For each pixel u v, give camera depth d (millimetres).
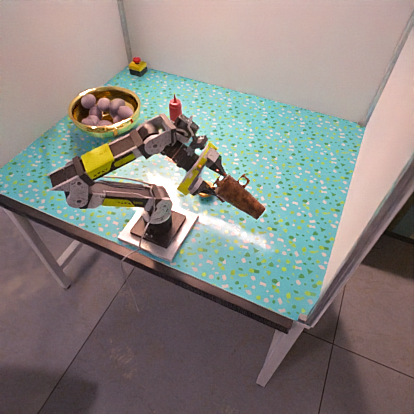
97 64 1651
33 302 1950
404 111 768
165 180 1319
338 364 1756
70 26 1424
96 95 1539
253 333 1852
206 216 1209
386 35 1267
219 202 1251
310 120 1572
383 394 1671
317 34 1367
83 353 1777
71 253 1905
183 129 866
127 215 1208
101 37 1613
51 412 1607
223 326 1874
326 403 1644
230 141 1471
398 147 689
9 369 1724
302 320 959
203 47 1626
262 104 1649
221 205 1242
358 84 1440
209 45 1605
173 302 1959
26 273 2066
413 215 2050
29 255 2146
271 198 1266
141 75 1791
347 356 1782
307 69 1487
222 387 1683
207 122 1554
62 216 1202
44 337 1826
